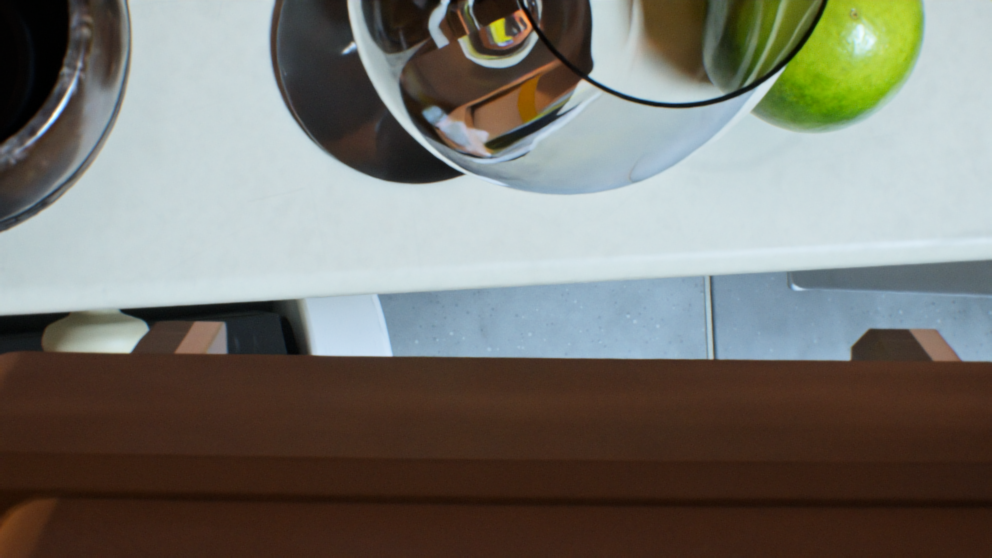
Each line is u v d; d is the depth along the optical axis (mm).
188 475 166
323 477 166
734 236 625
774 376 184
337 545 158
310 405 177
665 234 621
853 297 1630
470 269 610
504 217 611
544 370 185
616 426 173
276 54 598
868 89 582
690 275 629
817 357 1624
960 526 162
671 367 186
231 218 595
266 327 1354
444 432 172
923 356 236
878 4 575
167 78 592
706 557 157
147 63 590
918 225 637
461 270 609
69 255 586
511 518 163
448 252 608
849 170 632
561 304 1583
